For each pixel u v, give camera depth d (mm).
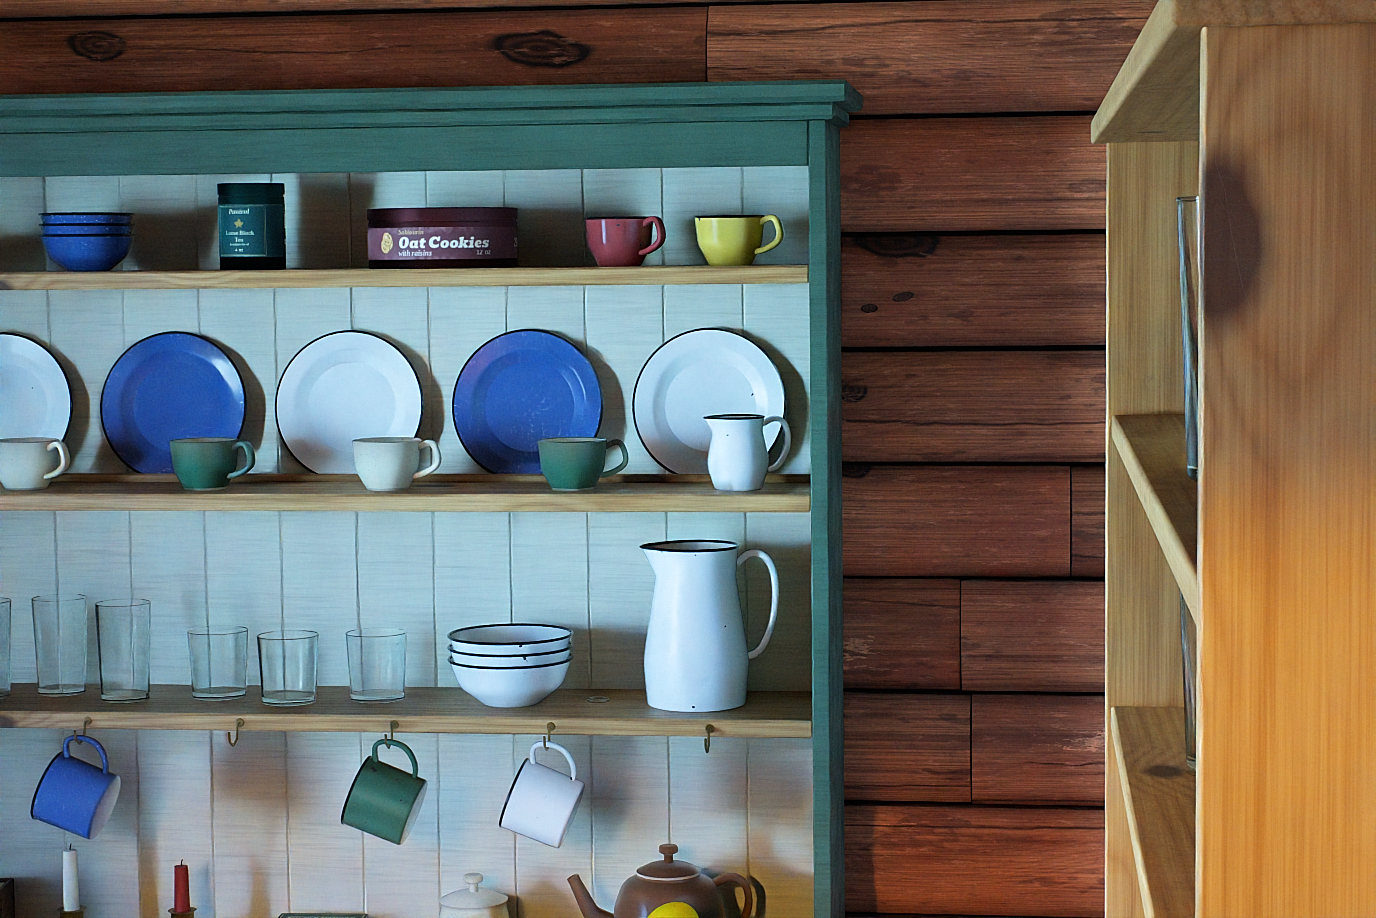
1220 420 926
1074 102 3309
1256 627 931
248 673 3460
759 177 3315
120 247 3301
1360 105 910
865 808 3427
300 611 3443
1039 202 3309
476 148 3133
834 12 3335
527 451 3365
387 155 3148
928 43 3310
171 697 3370
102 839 3506
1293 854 936
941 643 3372
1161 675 2013
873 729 3400
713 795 3392
